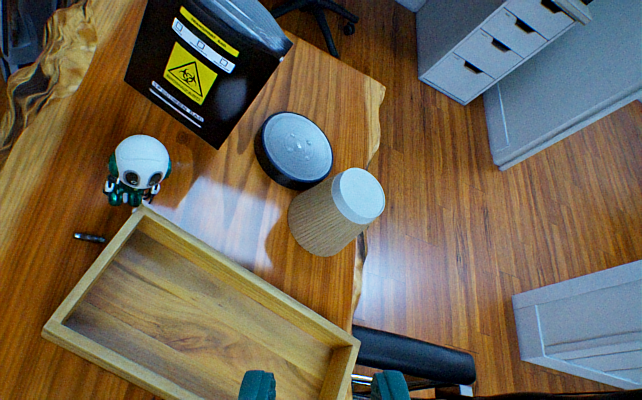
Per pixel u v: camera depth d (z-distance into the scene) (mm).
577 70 2194
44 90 537
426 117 2308
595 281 1758
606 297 1716
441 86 2447
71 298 401
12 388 395
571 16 2015
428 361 752
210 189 581
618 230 2954
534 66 2454
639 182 3508
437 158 2210
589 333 1725
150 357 453
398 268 1765
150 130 571
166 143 575
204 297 507
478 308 1916
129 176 426
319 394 532
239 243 571
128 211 513
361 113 809
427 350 761
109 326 445
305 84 762
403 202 1942
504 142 2438
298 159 646
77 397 417
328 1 2025
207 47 469
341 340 537
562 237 2534
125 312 458
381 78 2240
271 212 617
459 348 1761
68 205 482
